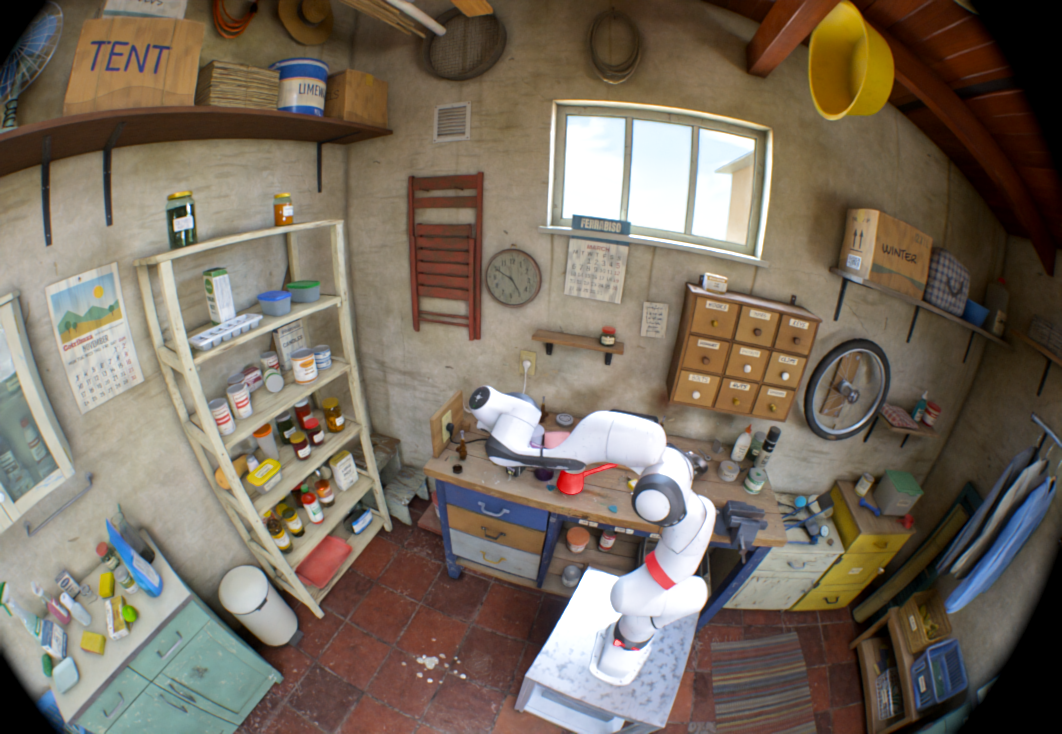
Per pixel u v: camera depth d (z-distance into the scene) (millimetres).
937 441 937
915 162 628
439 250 1565
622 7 890
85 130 285
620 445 673
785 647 1065
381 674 1133
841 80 460
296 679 993
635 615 659
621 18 917
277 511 1408
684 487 605
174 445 935
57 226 374
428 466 1331
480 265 1545
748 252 1219
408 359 1917
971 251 579
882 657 637
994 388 550
